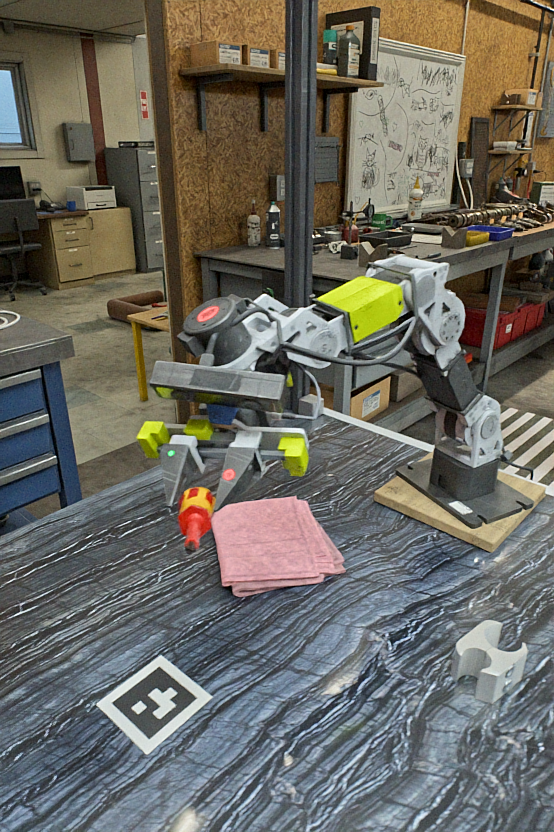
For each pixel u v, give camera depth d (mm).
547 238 3417
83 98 6246
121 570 787
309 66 993
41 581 768
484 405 826
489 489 904
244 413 571
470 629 690
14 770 535
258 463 538
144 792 516
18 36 5622
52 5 5005
